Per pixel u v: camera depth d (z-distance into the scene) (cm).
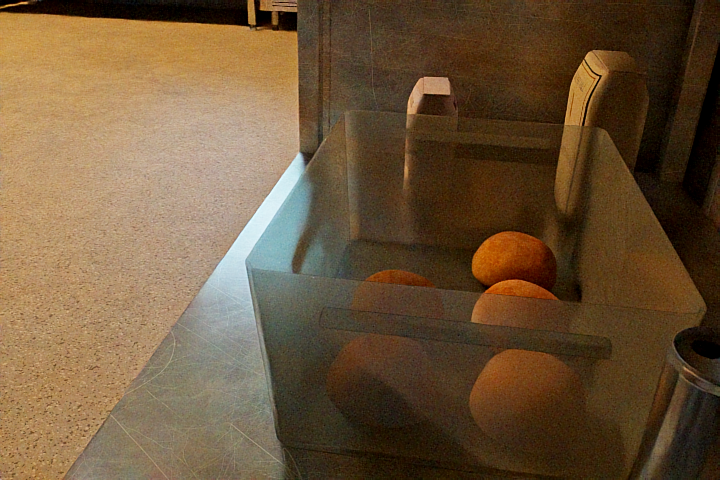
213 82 230.6
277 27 324.7
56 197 140.1
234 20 348.3
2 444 77.2
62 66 245.3
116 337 96.5
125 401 54.6
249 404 54.7
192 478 47.6
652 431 38.2
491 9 102.8
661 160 102.5
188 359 59.8
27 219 130.3
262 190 146.5
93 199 139.7
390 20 105.8
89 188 144.9
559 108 107.9
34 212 133.2
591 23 101.5
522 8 102.1
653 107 105.6
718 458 35.5
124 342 95.4
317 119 106.8
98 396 85.0
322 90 107.5
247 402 54.9
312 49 102.0
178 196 142.4
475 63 106.8
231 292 70.1
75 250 119.5
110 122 186.9
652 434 38.2
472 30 104.6
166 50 276.0
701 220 89.9
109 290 107.8
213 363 59.4
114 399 84.6
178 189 145.8
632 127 80.4
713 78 103.6
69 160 159.6
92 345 94.6
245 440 51.0
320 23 101.4
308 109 106.3
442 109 86.5
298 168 103.0
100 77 232.2
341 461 49.4
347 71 110.5
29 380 87.4
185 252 120.0
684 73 95.7
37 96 208.5
